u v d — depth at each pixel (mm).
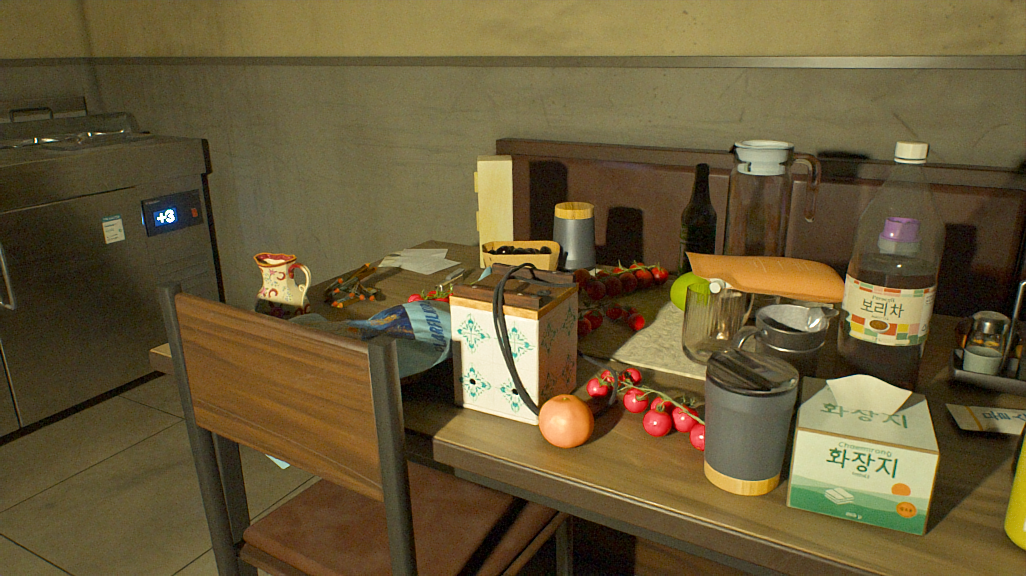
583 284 1191
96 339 2174
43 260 2005
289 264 1094
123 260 2212
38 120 2458
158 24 2446
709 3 1570
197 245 2464
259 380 835
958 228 1379
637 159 1692
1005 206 1332
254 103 2326
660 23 1633
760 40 1541
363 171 2183
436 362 835
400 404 736
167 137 2409
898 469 625
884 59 1434
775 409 659
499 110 1895
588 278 1190
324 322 972
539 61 1796
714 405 685
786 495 695
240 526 1157
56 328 2064
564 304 843
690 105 1650
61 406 2110
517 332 800
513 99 1866
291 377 800
